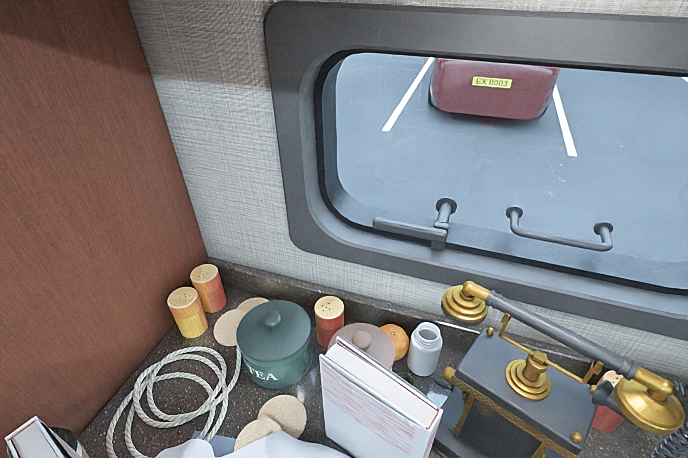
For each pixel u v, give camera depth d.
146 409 0.559
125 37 0.479
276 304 0.608
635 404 0.323
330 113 0.541
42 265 0.437
